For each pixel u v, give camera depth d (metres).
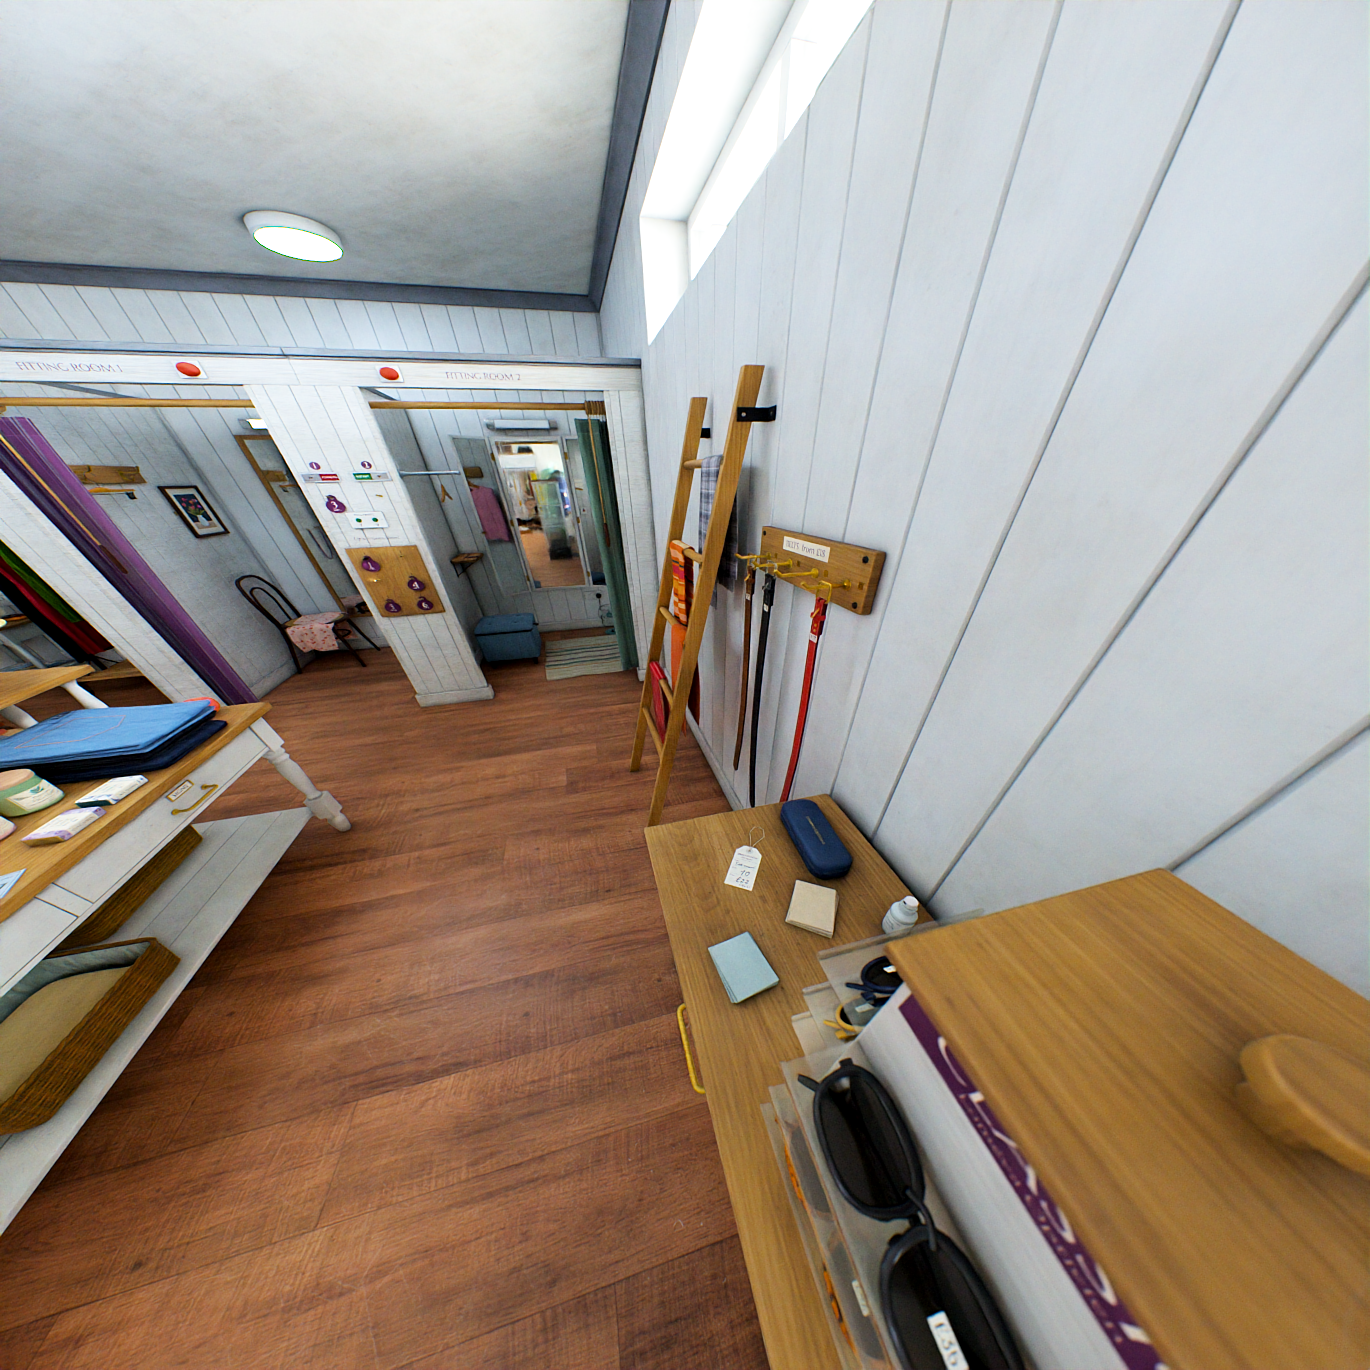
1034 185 0.349
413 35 1.022
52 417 1.907
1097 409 0.338
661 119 1.075
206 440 2.536
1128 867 0.381
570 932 1.275
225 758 1.197
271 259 2.019
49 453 1.635
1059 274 0.345
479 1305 0.702
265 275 2.171
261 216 1.665
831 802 0.858
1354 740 0.254
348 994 1.134
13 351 1.405
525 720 2.404
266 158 1.395
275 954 1.235
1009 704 0.463
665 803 1.769
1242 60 0.243
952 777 0.564
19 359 1.420
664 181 1.248
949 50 0.392
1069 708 0.403
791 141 0.623
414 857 1.543
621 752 2.104
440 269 2.152
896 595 0.598
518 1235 0.766
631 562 2.334
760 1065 0.479
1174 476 0.303
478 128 1.296
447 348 2.534
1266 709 0.283
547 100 1.206
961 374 0.442
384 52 1.061
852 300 0.569
